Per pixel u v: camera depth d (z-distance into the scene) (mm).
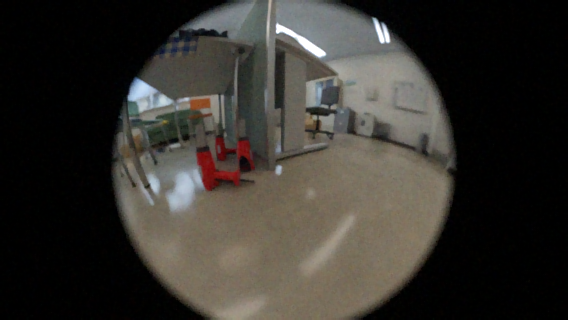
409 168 536
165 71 277
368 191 345
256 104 476
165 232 151
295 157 690
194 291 69
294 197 339
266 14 208
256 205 302
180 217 211
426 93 850
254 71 418
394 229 174
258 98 446
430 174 416
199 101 1329
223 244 176
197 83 637
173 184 351
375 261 122
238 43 301
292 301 87
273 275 130
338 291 92
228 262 142
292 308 75
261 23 256
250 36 360
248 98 541
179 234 164
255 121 527
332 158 687
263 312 68
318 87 3077
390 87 1576
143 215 158
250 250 174
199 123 1698
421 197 244
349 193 345
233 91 448
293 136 657
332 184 404
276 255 169
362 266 122
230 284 103
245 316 57
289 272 136
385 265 105
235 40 283
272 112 420
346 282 103
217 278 107
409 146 1635
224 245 175
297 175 474
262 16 230
